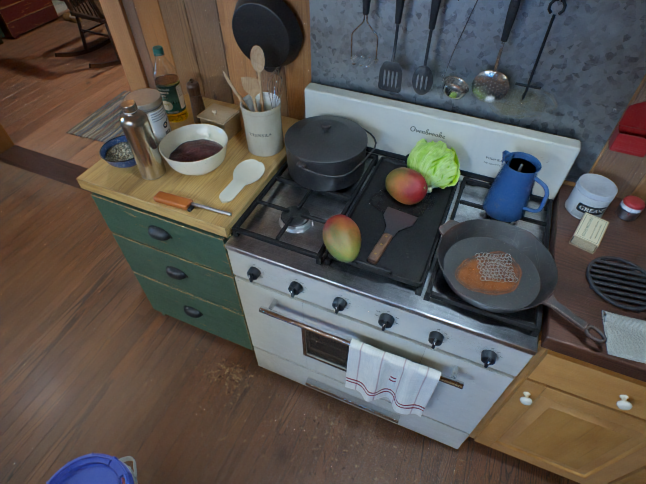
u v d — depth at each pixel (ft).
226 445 5.562
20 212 8.587
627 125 3.932
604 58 3.634
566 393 3.781
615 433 3.898
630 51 3.521
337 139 4.356
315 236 4.228
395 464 5.412
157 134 4.961
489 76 3.921
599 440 4.089
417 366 3.968
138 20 5.407
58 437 5.610
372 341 4.316
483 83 4.206
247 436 5.643
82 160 9.782
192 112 5.267
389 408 5.322
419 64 4.333
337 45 4.547
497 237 3.999
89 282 7.379
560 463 4.756
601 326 3.379
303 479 5.291
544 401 4.024
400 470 5.364
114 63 12.960
